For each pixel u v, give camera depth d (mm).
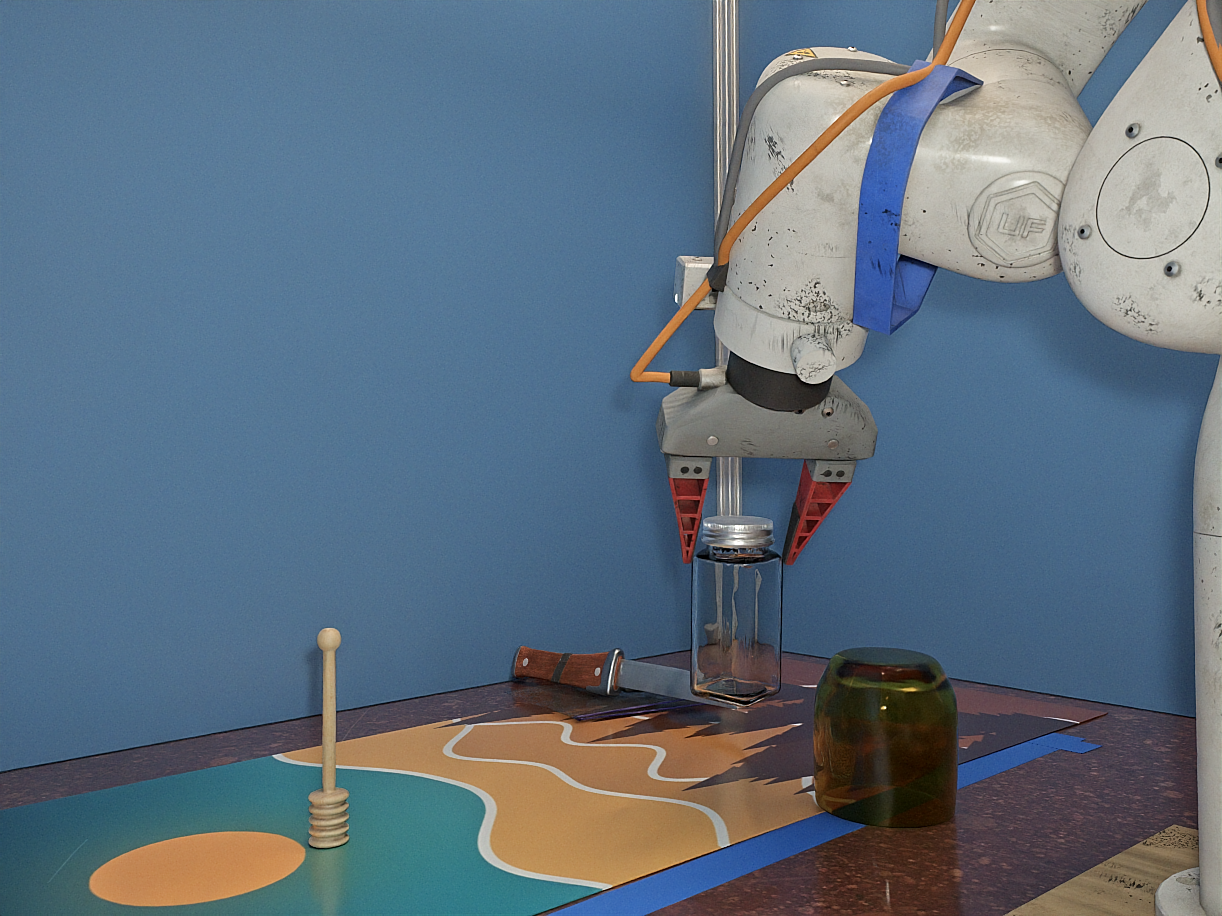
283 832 593
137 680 778
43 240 741
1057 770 702
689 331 1149
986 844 569
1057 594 917
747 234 499
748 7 1163
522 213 1005
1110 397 884
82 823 614
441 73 949
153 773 714
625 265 1089
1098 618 892
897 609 1031
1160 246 353
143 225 783
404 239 923
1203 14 337
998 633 956
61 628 746
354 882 521
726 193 501
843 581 1076
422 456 933
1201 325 355
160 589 789
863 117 448
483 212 976
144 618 782
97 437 762
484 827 596
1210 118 339
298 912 488
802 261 487
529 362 1009
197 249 808
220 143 820
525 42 1009
